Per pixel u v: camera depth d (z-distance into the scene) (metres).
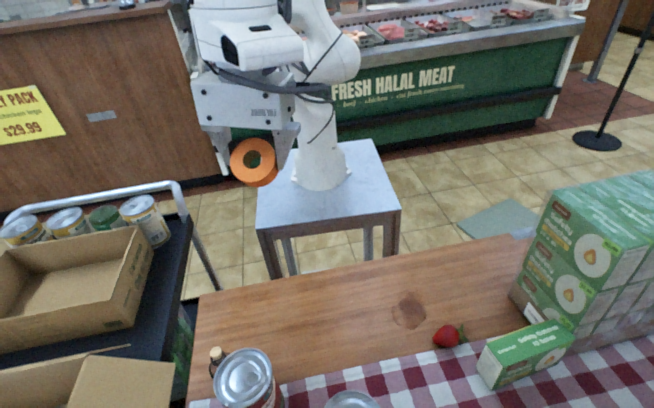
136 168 2.321
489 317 0.572
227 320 0.615
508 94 2.425
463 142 2.666
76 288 0.743
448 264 0.666
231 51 0.308
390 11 2.629
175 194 0.853
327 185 0.983
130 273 0.686
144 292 0.722
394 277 0.654
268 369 0.430
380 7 2.800
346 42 0.792
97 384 0.468
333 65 0.791
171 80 2.016
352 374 0.521
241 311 0.627
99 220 0.764
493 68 2.315
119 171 2.312
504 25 2.315
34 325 0.609
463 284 0.627
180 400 0.841
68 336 0.643
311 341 0.569
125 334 0.647
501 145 2.582
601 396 0.467
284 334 0.584
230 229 2.134
